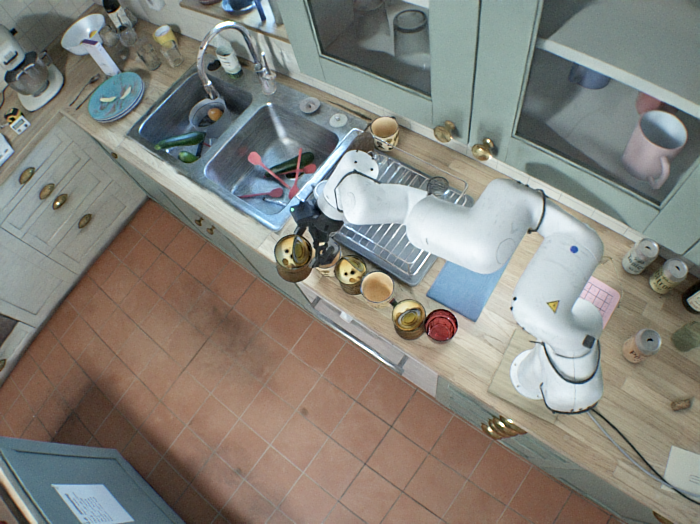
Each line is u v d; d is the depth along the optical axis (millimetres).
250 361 2183
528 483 1777
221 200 1475
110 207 2413
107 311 2423
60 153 1981
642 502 947
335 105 1569
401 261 1285
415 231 689
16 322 2162
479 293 1214
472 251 606
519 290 612
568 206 1282
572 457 1012
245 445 2019
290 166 1666
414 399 1997
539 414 1054
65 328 2423
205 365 2208
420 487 1840
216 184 1503
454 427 1921
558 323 578
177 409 2134
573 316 598
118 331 2361
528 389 1059
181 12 1737
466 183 1234
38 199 2001
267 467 1964
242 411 2087
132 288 2459
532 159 689
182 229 2568
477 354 1151
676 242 617
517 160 715
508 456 1836
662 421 1005
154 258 2517
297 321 2232
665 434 991
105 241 2489
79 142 2041
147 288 2443
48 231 2136
